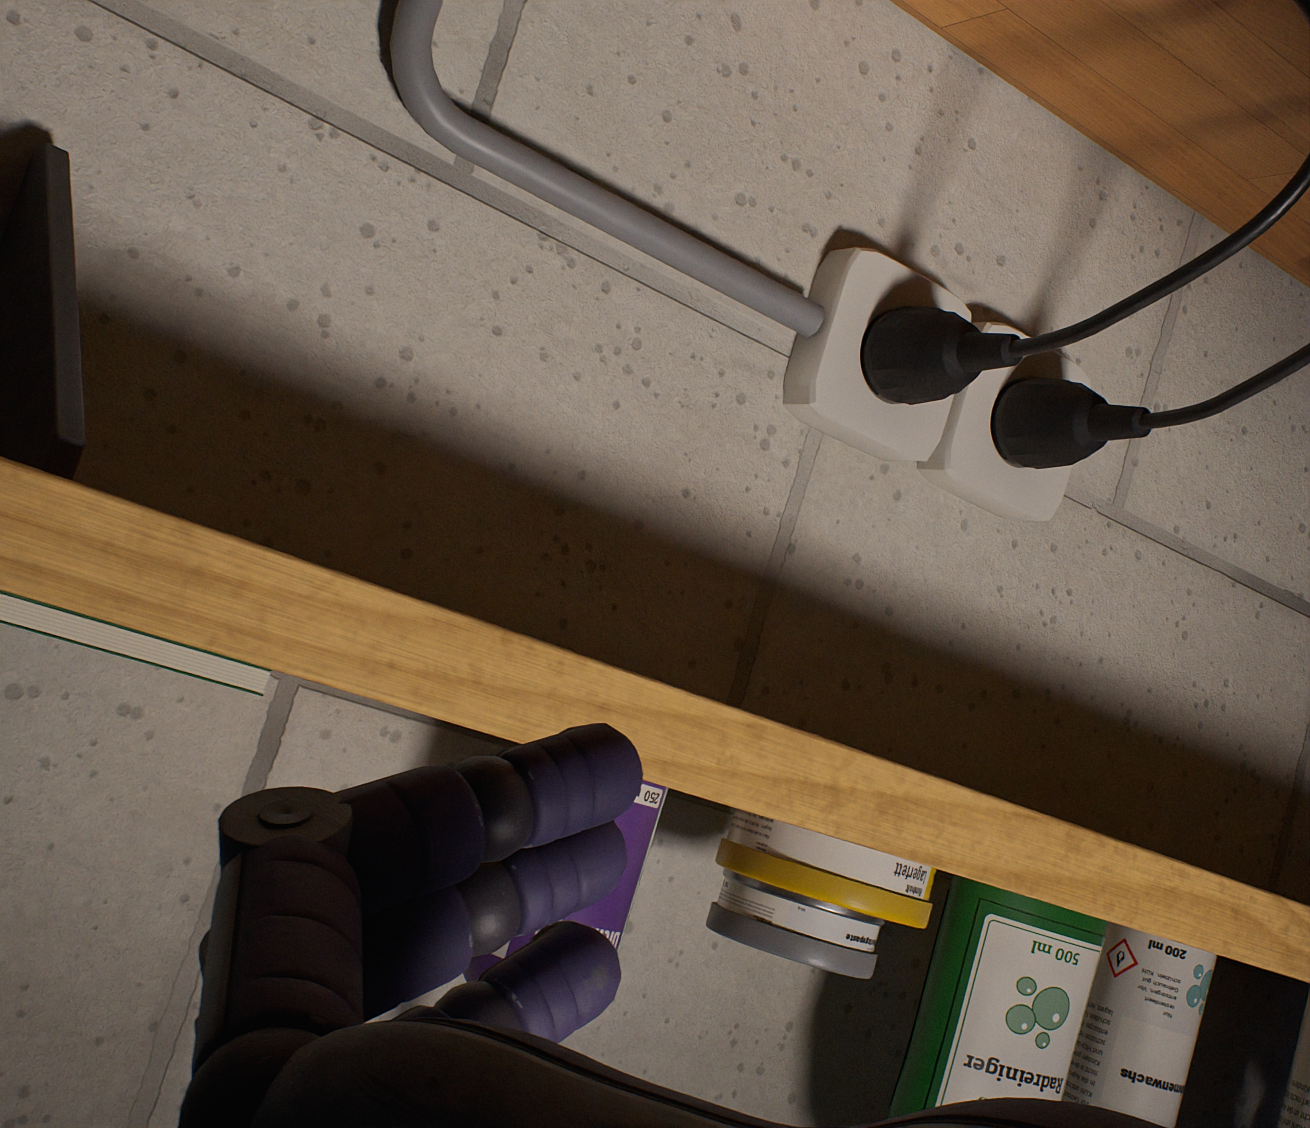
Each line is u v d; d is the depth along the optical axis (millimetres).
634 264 709
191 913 621
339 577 454
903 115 785
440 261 659
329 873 209
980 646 835
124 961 608
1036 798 863
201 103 605
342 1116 161
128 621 424
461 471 670
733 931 632
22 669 582
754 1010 769
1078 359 860
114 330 592
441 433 664
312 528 637
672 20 712
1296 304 953
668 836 737
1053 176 842
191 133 603
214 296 611
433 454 663
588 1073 163
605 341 703
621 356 708
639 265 710
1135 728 901
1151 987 795
